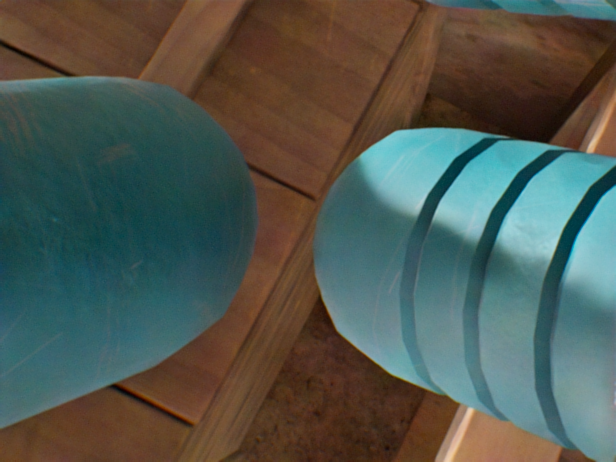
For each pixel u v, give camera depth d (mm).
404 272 84
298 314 1076
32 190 79
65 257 80
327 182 577
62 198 81
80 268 81
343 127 579
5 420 84
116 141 88
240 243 98
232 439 1042
